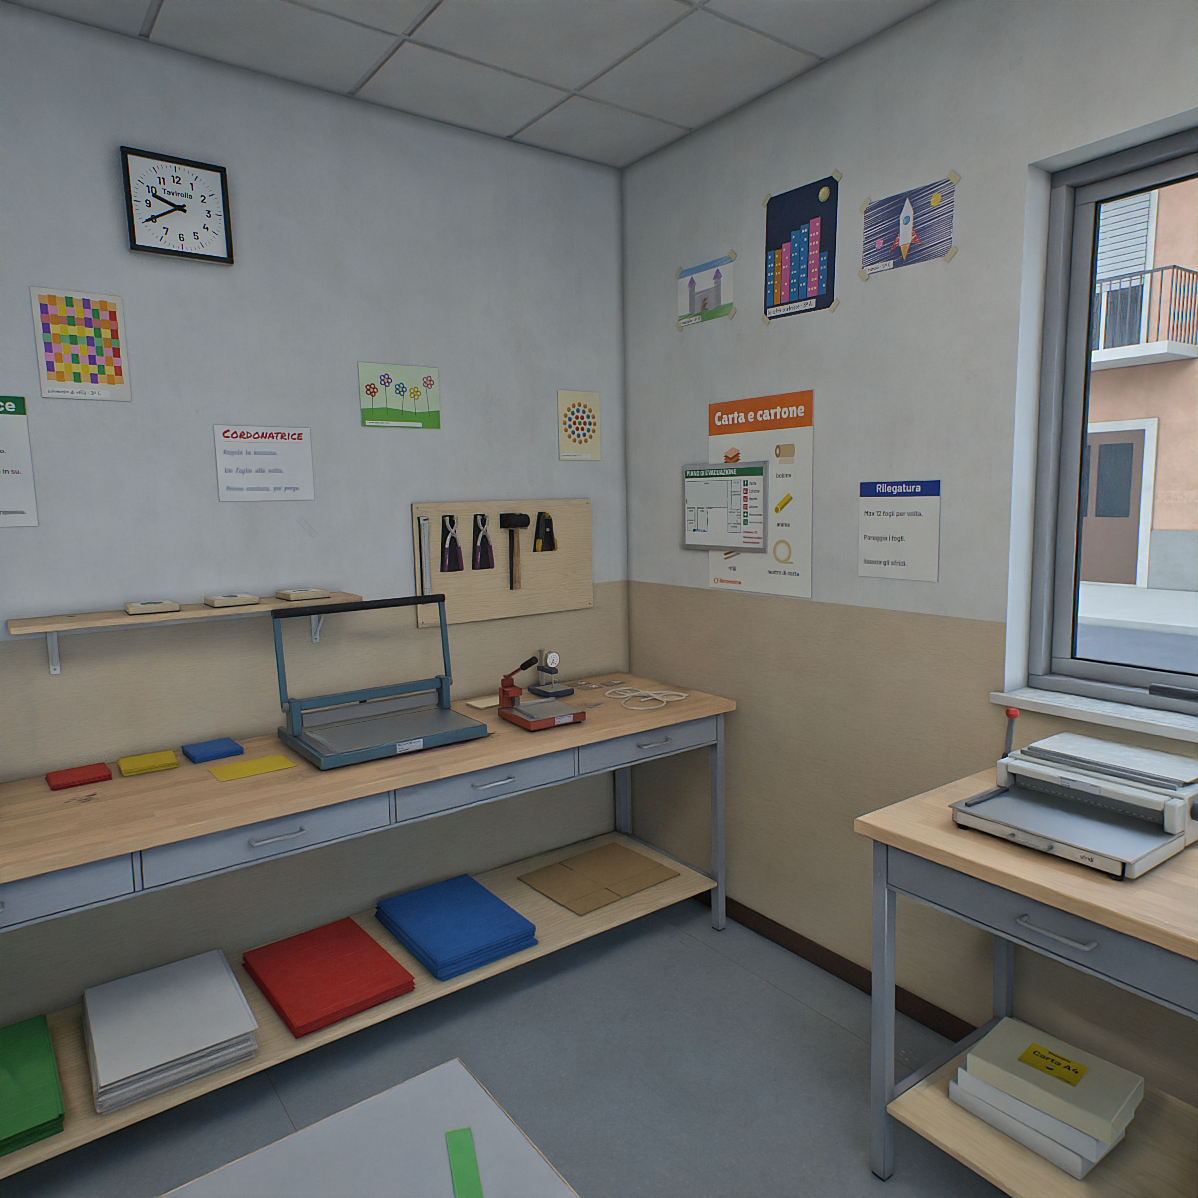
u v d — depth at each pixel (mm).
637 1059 2571
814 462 2870
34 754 2507
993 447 2372
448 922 2883
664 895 3164
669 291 3372
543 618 3504
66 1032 2458
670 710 3073
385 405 3031
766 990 2906
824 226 2757
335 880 3073
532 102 2926
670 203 3326
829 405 2801
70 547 2515
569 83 2800
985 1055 2029
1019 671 2446
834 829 2937
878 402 2652
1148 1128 2018
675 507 3452
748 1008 2809
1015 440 2329
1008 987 2407
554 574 3501
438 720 2814
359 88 2820
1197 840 1900
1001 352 2333
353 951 2756
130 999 2467
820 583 2893
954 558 2493
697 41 2563
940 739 2580
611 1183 2125
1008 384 2325
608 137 3222
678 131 3182
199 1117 2389
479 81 2774
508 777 2663
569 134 3188
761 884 3245
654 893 3181
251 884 2900
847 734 2856
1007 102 2272
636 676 3648
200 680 2750
